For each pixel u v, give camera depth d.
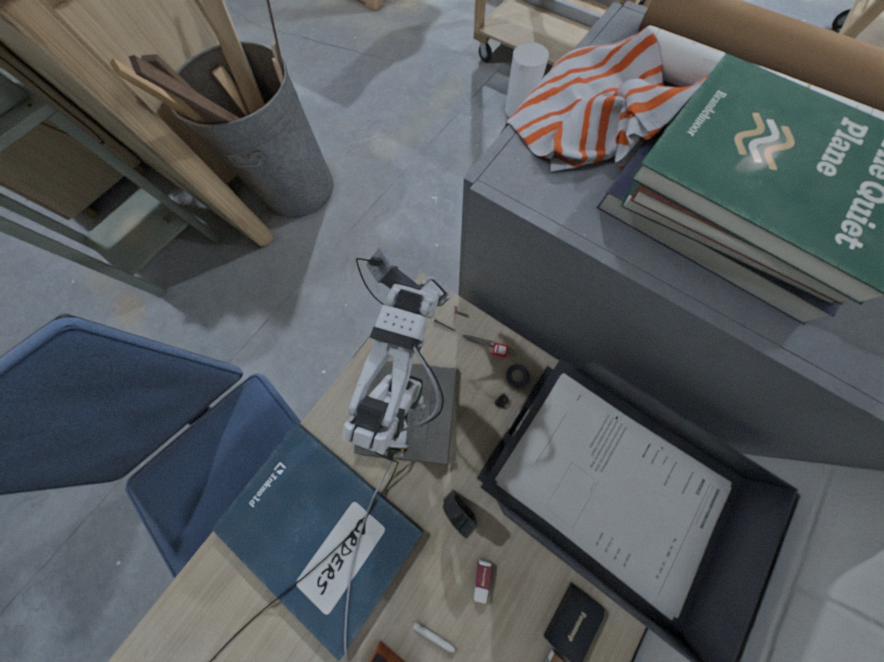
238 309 1.461
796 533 0.385
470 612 0.485
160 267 1.545
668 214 0.308
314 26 2.070
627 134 0.354
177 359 0.682
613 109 0.377
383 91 1.863
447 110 1.799
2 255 1.600
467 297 0.718
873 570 0.308
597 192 0.381
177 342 1.422
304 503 0.524
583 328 0.503
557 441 0.482
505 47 1.946
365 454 0.560
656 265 0.349
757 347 0.317
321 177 1.511
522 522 0.417
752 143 0.292
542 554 0.505
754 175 0.281
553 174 0.391
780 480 0.394
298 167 1.352
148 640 0.487
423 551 0.512
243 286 1.497
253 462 0.819
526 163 0.398
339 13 2.103
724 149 0.291
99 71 0.796
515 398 0.581
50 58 0.734
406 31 2.023
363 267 1.507
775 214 0.268
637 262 0.350
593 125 0.382
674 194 0.293
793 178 0.279
